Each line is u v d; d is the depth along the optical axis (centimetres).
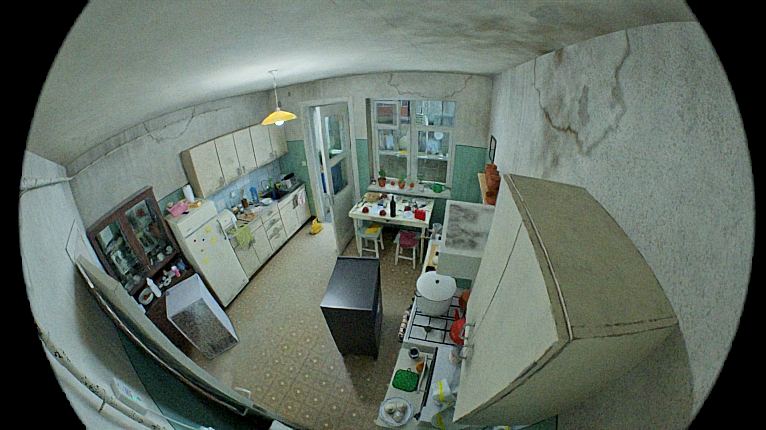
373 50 114.3
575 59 47.8
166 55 34.3
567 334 18.1
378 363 197.8
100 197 93.7
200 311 159.1
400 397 102.8
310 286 290.4
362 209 310.1
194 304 153.1
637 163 27.8
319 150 519.5
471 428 70.8
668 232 17.8
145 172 151.7
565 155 66.9
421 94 267.9
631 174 30.4
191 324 152.0
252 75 132.8
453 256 90.9
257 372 175.4
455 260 91.7
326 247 364.9
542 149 90.6
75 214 51.1
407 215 298.8
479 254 89.2
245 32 47.2
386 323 241.2
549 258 29.1
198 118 210.3
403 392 106.9
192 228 186.6
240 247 265.7
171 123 172.4
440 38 82.9
